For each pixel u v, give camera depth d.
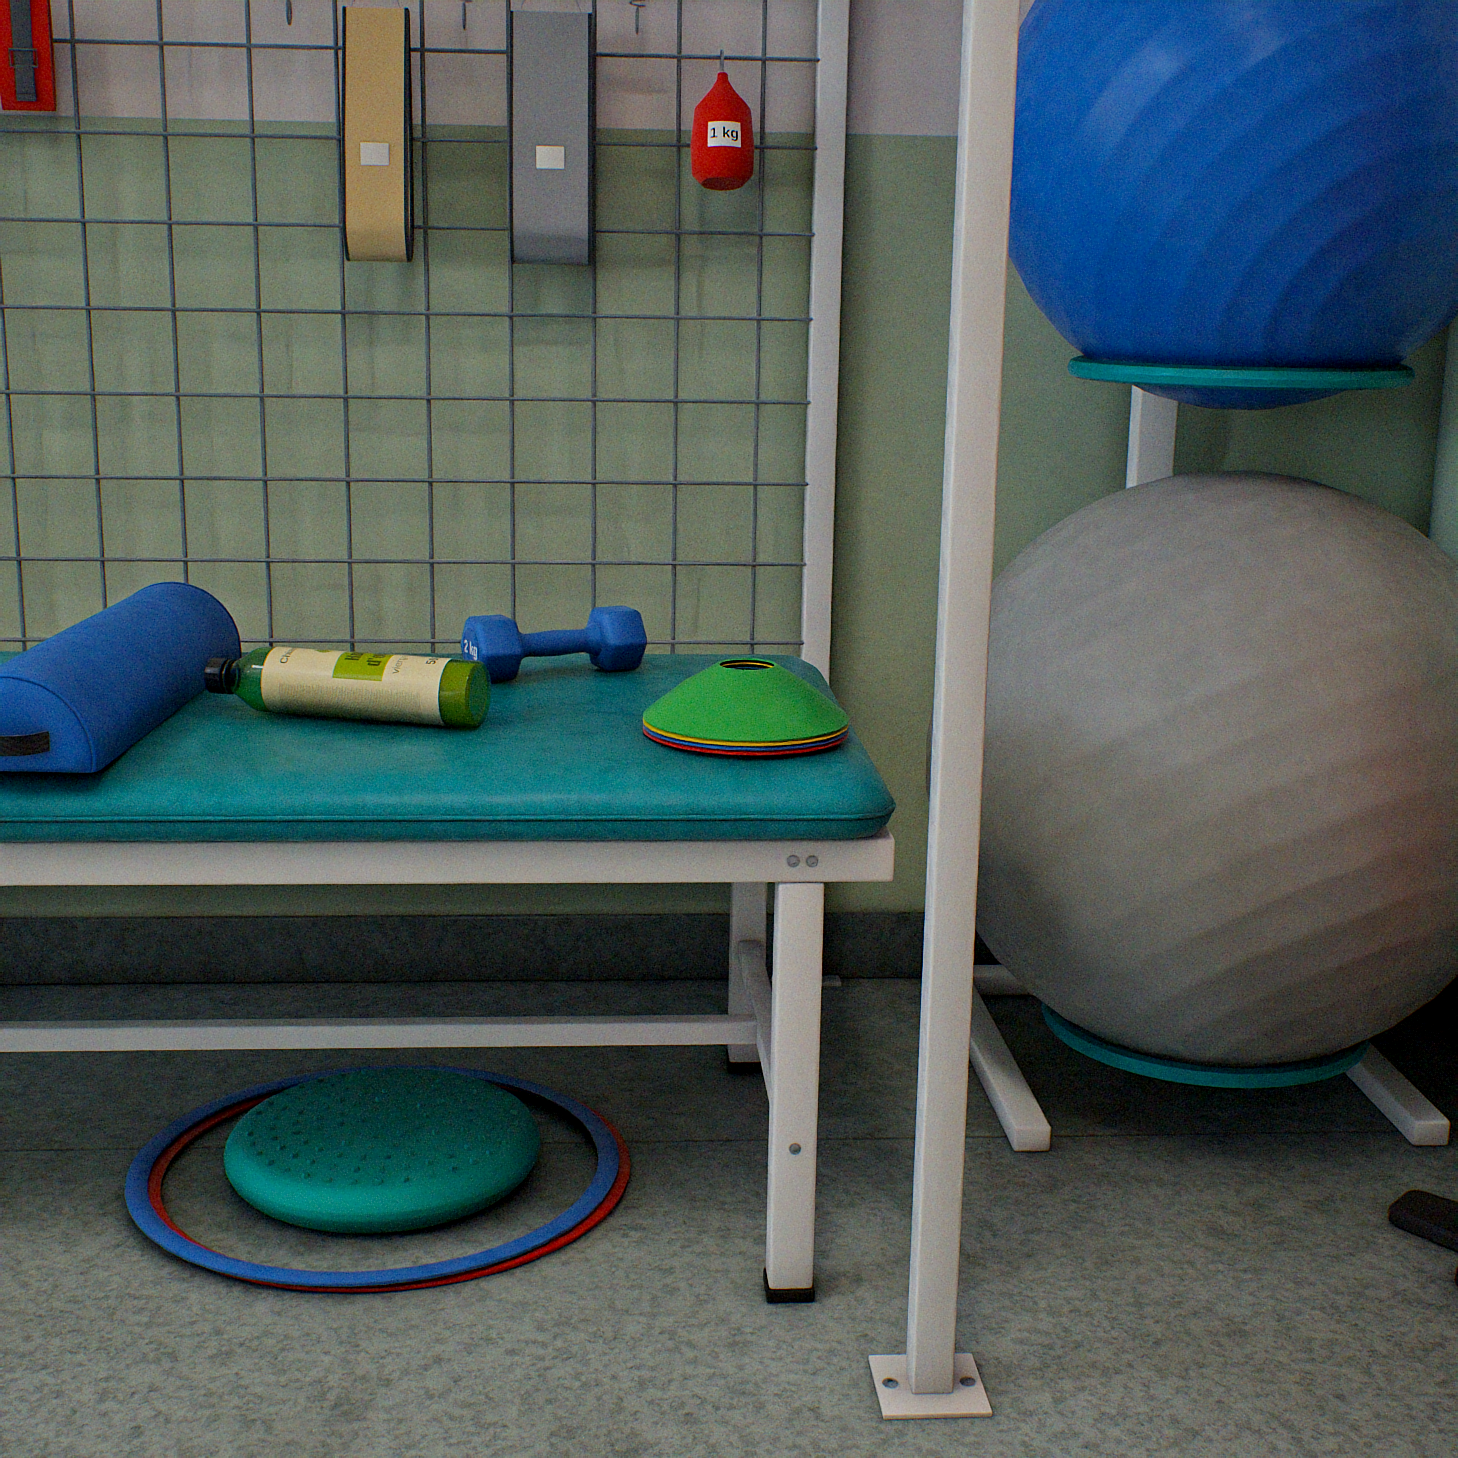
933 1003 1.529
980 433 1.429
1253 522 1.916
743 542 2.443
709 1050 2.328
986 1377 1.644
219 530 2.395
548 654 2.000
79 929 2.487
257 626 2.425
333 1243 1.851
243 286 2.331
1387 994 1.912
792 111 2.328
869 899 2.563
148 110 2.279
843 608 2.471
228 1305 1.737
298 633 2.431
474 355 2.368
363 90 2.205
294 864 1.633
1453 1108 2.200
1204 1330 1.724
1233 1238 1.891
